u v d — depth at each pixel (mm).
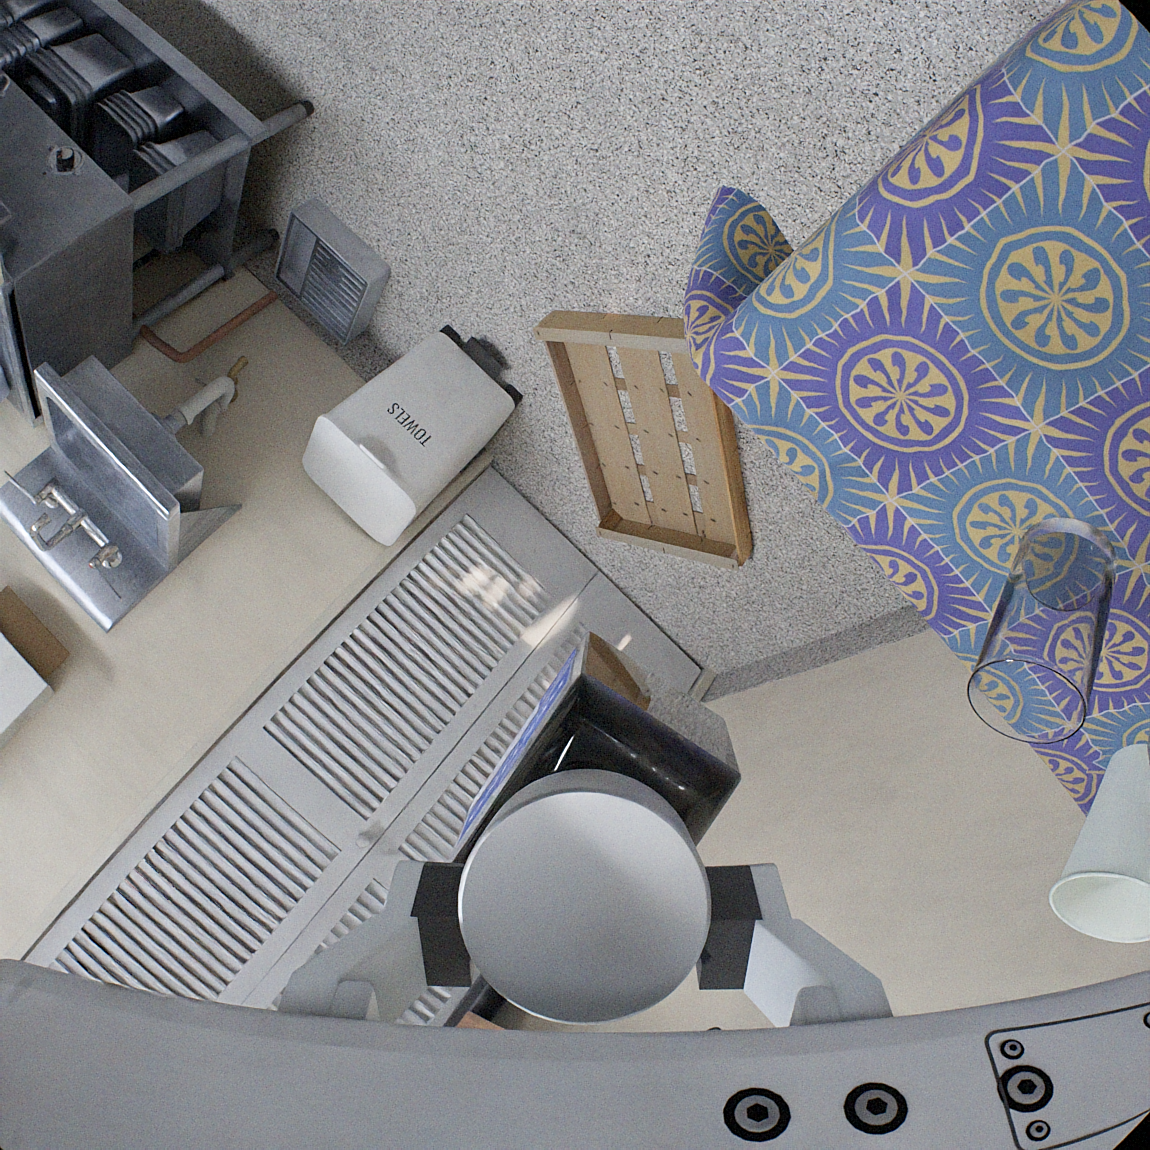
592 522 2248
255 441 2026
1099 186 283
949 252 350
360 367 2209
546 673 2212
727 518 1918
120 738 1686
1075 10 245
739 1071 93
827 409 458
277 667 1883
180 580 1848
